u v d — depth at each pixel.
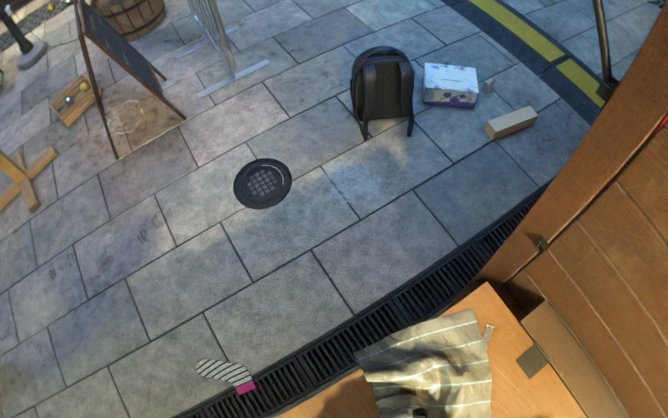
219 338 1.747
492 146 2.133
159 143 2.289
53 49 2.967
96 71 2.699
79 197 2.156
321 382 1.637
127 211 2.086
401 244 1.907
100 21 1.854
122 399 1.618
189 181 2.145
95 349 1.731
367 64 1.870
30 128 2.497
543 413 0.697
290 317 1.778
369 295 1.805
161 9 2.835
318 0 2.845
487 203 1.976
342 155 2.156
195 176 2.158
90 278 1.911
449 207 1.979
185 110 2.395
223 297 1.836
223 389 1.637
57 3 3.453
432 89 2.172
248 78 2.480
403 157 2.129
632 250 0.509
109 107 2.484
